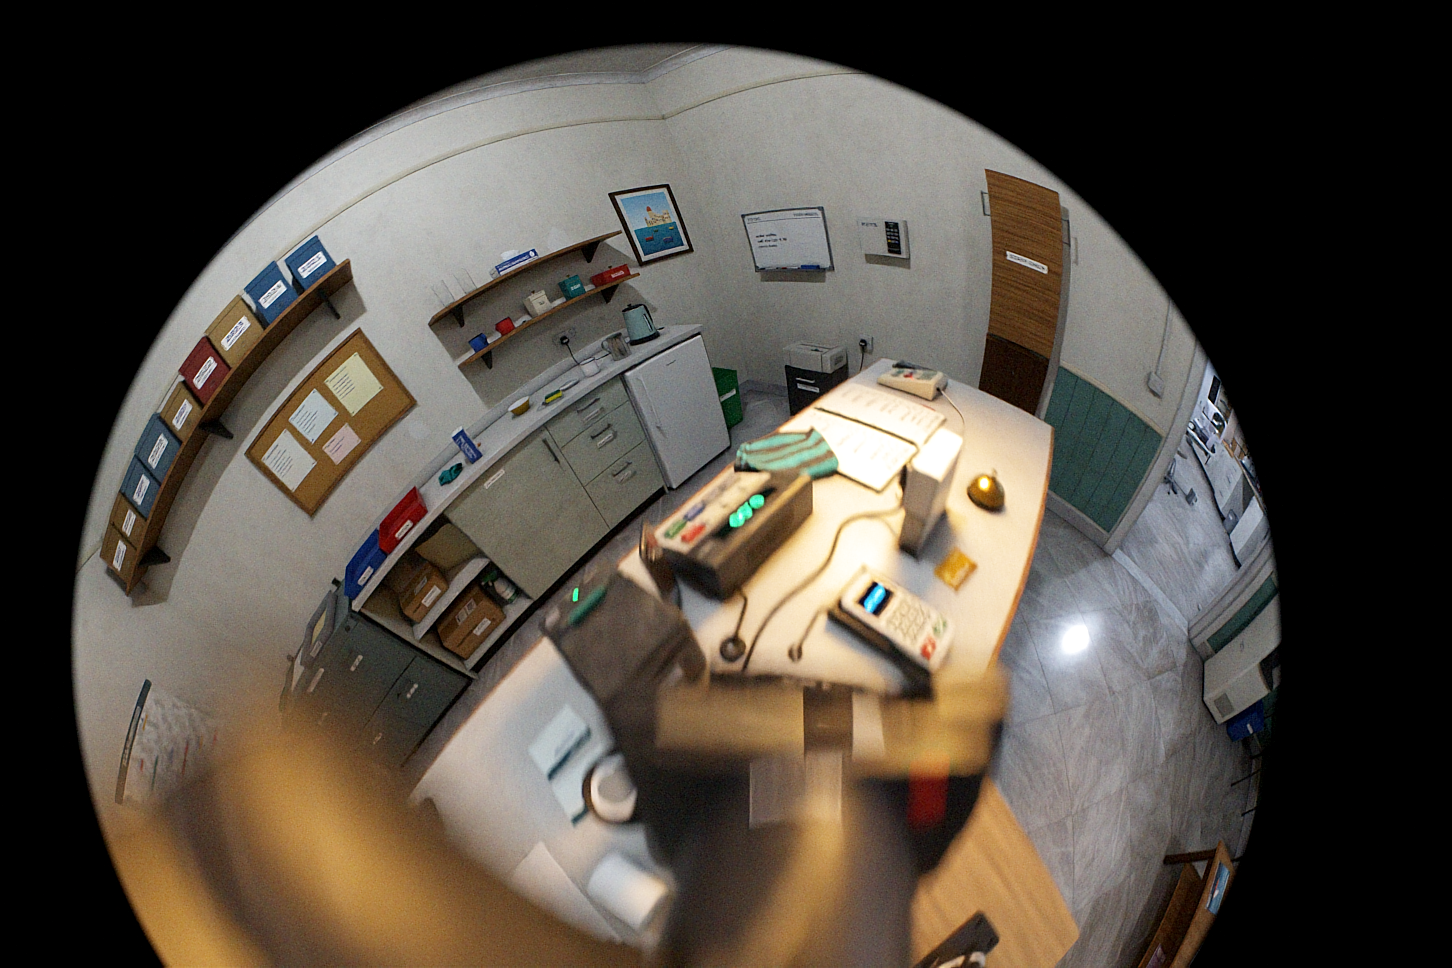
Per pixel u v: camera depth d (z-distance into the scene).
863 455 0.609
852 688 0.119
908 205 0.500
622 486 1.859
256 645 1.072
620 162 0.674
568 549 1.871
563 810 0.480
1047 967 0.171
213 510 0.587
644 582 0.627
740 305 1.845
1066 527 1.198
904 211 0.550
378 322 0.773
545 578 1.876
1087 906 0.485
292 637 1.261
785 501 0.510
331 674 1.196
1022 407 0.985
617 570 0.484
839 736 0.075
